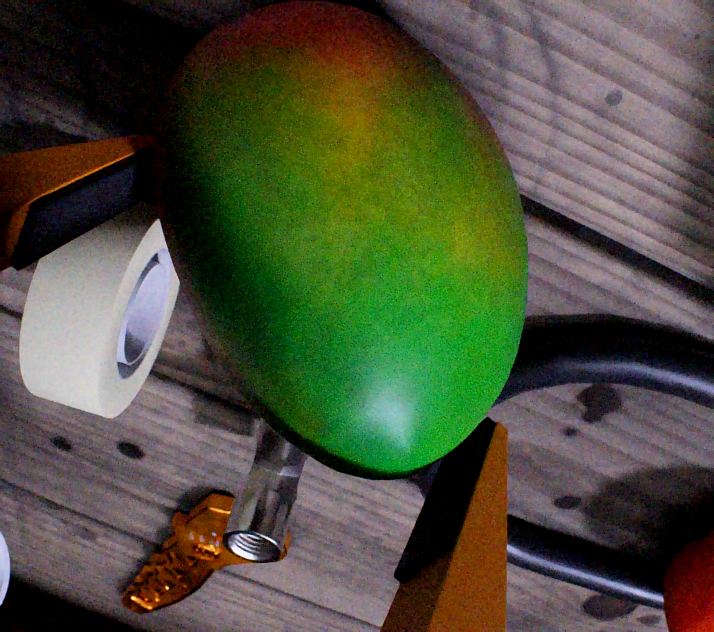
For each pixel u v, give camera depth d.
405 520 0.279
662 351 0.186
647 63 0.147
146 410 0.261
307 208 0.103
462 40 0.151
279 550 0.198
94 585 0.378
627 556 0.270
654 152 0.160
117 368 0.174
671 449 0.225
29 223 0.107
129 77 0.171
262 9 0.121
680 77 0.148
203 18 0.158
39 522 0.339
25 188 0.105
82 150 0.118
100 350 0.158
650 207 0.170
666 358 0.185
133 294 0.172
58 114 0.181
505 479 0.123
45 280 0.157
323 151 0.104
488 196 0.116
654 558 0.268
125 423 0.268
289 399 0.106
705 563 0.218
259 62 0.109
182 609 0.376
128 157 0.124
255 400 0.113
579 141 0.162
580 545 0.271
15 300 0.233
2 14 0.164
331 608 0.342
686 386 0.186
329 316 0.102
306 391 0.104
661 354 0.186
